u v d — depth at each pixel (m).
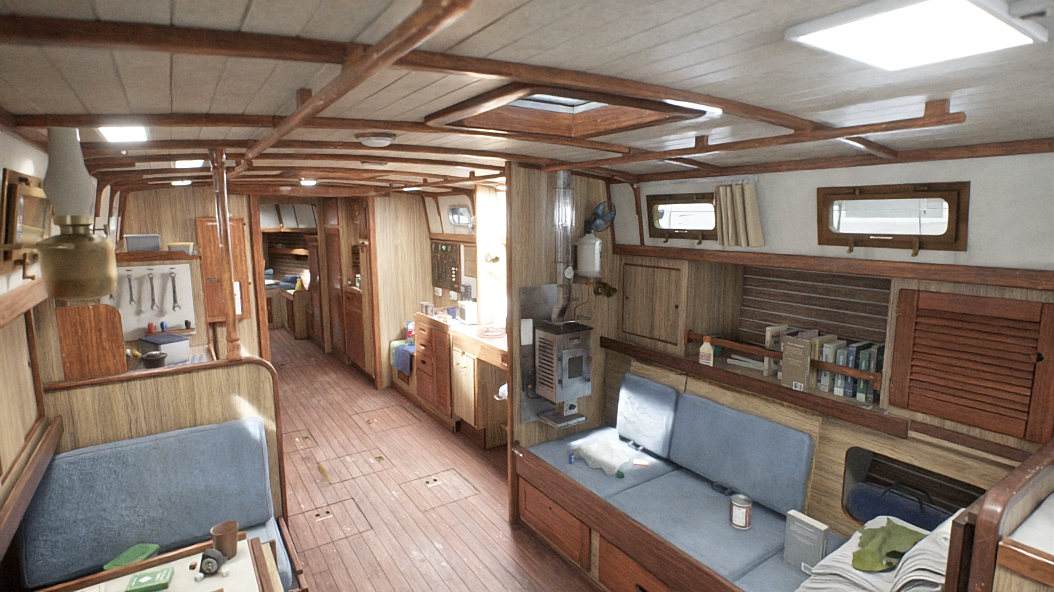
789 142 1.533
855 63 0.985
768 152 1.997
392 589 2.396
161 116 1.236
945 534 1.435
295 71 0.939
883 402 2.000
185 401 1.982
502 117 1.626
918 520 1.919
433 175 3.417
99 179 2.457
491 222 4.057
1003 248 1.644
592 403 3.143
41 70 0.809
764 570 1.841
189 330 3.174
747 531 2.067
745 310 2.989
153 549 1.765
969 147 1.644
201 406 2.013
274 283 7.901
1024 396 1.657
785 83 1.133
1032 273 1.586
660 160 2.193
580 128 1.750
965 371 1.773
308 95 1.082
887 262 1.907
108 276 1.022
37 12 0.590
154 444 1.879
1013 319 1.658
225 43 0.703
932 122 1.243
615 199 3.005
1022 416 1.659
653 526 2.116
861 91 1.187
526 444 2.903
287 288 7.992
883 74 1.056
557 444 2.864
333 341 6.381
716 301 2.873
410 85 1.097
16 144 1.177
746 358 2.599
